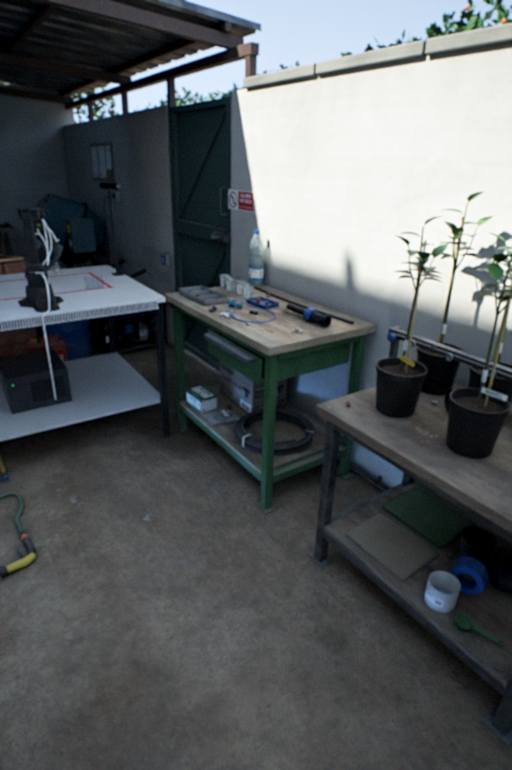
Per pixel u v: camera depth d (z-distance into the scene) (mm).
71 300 2448
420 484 2241
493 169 1646
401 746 1355
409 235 1995
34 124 5549
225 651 1621
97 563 1965
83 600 1795
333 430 1737
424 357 1792
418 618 1575
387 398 1638
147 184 4044
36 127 5572
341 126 2167
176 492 2408
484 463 1412
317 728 1398
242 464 2386
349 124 2126
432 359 1764
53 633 1662
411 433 1563
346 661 1597
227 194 3083
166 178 3727
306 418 2631
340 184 2250
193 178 3468
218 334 2294
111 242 5121
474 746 1355
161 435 2905
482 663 1388
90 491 2395
